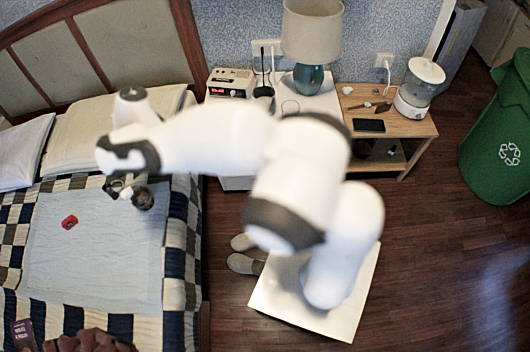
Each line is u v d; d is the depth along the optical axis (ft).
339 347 3.599
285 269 2.983
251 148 1.041
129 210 2.986
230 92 3.541
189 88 4.150
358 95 3.966
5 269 2.621
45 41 2.958
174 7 2.870
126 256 2.702
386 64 3.563
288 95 3.684
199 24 3.250
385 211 4.673
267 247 1.045
